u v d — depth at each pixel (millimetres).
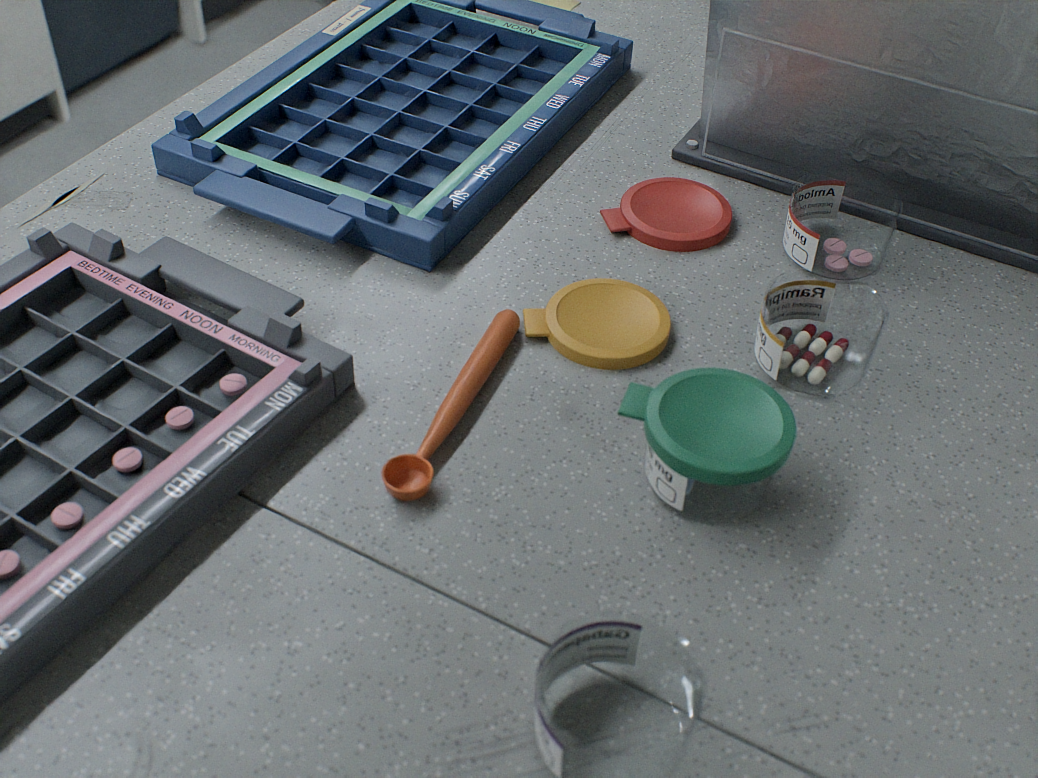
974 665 477
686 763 440
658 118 793
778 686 466
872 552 519
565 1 920
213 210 695
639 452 559
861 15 636
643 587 501
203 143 692
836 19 646
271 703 453
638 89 821
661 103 808
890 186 712
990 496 547
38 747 436
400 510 528
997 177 669
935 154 678
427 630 481
